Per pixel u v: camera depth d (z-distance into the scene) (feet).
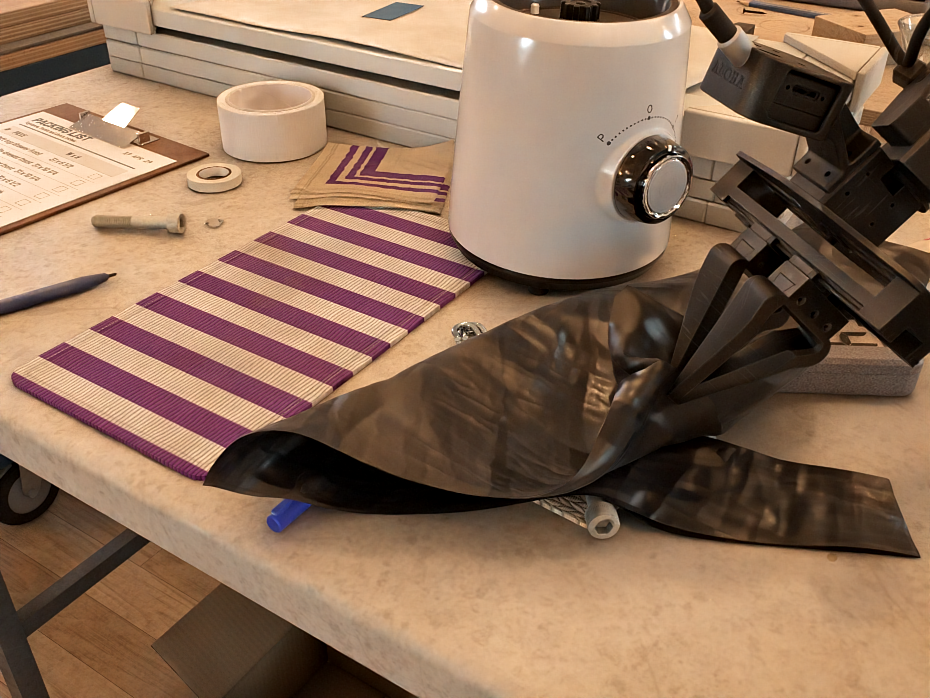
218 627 3.657
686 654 1.317
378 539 1.498
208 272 2.209
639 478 1.575
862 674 1.291
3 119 3.097
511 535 1.509
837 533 1.499
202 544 1.543
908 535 1.510
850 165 1.323
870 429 1.751
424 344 1.980
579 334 1.800
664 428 1.546
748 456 1.631
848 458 1.680
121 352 1.920
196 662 3.544
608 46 1.823
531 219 2.031
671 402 1.546
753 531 1.510
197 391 1.809
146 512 1.603
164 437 1.690
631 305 1.555
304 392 1.810
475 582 1.424
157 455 1.648
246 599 3.773
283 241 2.347
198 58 3.257
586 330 1.806
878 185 1.354
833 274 1.336
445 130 2.813
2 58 3.939
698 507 1.547
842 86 1.215
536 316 1.812
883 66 2.840
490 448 1.549
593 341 1.794
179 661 3.515
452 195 2.220
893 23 3.537
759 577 1.439
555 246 2.051
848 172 1.328
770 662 1.307
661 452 1.643
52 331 2.007
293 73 3.043
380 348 1.943
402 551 1.477
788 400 1.825
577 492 1.501
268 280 2.179
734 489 1.583
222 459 1.435
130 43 3.426
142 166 2.742
